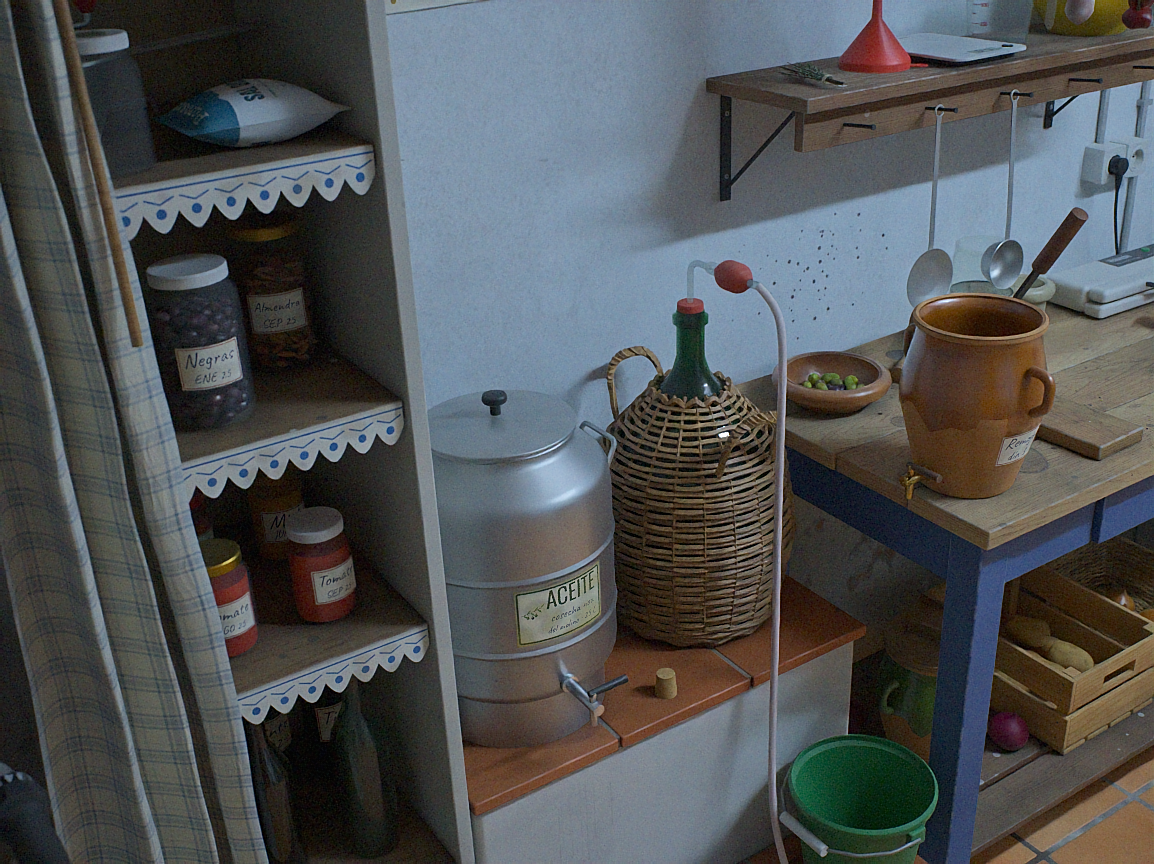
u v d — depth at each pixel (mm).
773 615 1807
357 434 1365
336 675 1460
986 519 1728
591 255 1945
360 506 1608
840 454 1924
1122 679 2297
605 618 1717
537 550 1589
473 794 1658
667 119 1934
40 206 1028
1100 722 2309
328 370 1467
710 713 1853
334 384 1429
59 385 1120
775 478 1734
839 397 2002
